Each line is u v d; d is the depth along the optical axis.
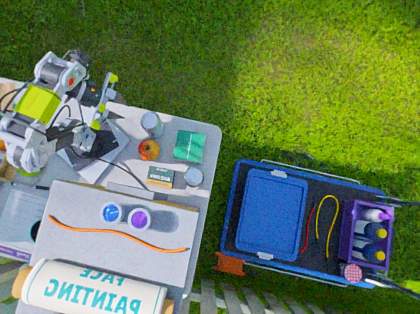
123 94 1.792
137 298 0.521
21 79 1.790
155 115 0.904
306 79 1.815
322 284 1.627
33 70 1.814
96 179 0.987
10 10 1.868
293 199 1.331
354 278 1.366
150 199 0.618
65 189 0.598
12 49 1.828
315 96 1.795
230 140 1.744
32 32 1.851
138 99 1.790
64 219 0.589
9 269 1.079
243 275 1.638
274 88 1.800
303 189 1.333
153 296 0.529
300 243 1.488
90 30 1.855
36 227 0.939
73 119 0.858
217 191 1.693
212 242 1.670
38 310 0.564
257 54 1.838
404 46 1.851
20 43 1.839
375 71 1.826
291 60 1.828
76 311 0.513
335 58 1.837
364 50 1.846
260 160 1.740
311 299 1.605
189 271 0.959
